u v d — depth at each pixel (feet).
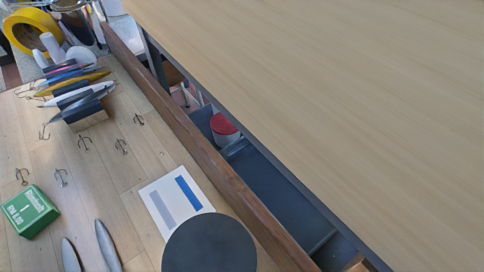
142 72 1.347
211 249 0.519
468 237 0.468
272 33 0.635
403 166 0.508
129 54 1.458
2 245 1.014
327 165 0.712
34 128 1.412
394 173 0.534
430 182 0.476
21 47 2.106
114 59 1.827
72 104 1.345
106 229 1.048
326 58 0.535
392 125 0.484
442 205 0.479
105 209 1.103
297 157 0.822
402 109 0.452
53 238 1.028
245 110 0.966
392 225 0.614
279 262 0.888
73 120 1.328
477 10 0.313
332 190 0.750
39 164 1.258
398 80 0.433
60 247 1.005
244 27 0.718
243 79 0.865
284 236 0.797
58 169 1.238
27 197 1.074
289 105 0.723
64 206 1.115
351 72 0.502
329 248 1.908
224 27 0.804
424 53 0.381
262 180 2.272
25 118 1.463
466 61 0.345
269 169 2.344
